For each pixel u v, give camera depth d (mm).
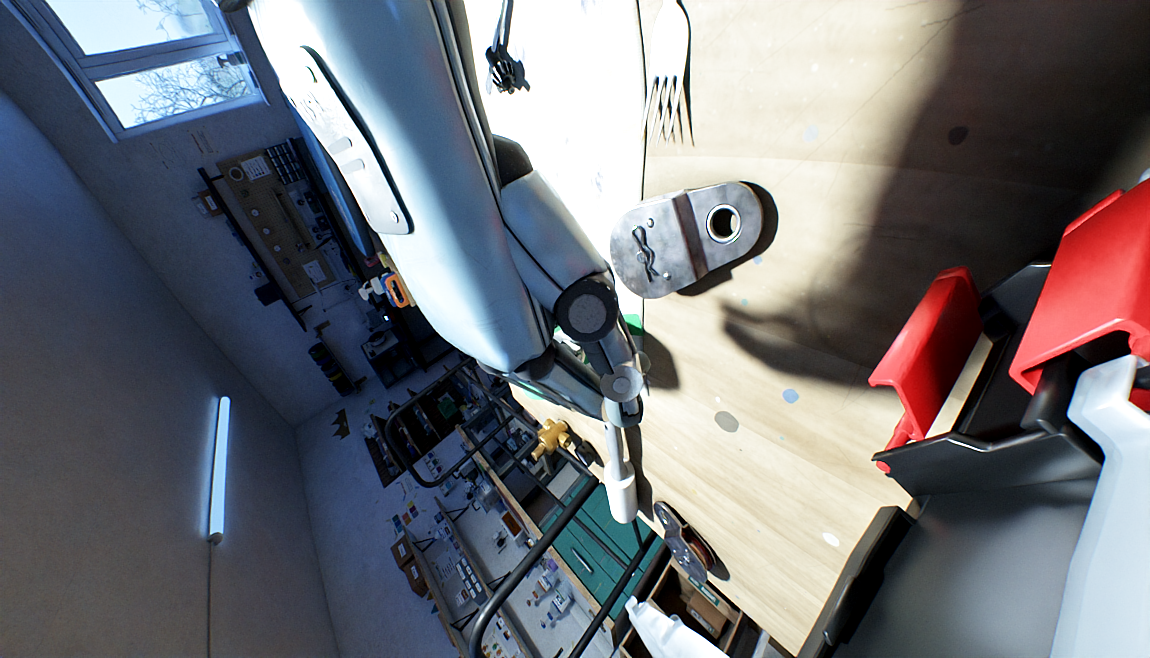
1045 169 98
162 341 1989
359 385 4019
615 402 131
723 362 266
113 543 1005
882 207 145
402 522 2633
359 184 81
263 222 2773
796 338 209
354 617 2128
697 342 278
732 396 276
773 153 170
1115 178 86
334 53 55
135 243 2168
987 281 125
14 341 997
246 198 2622
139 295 1961
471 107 70
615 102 225
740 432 289
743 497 329
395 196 74
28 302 1118
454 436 3256
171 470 1502
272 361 3203
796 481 265
